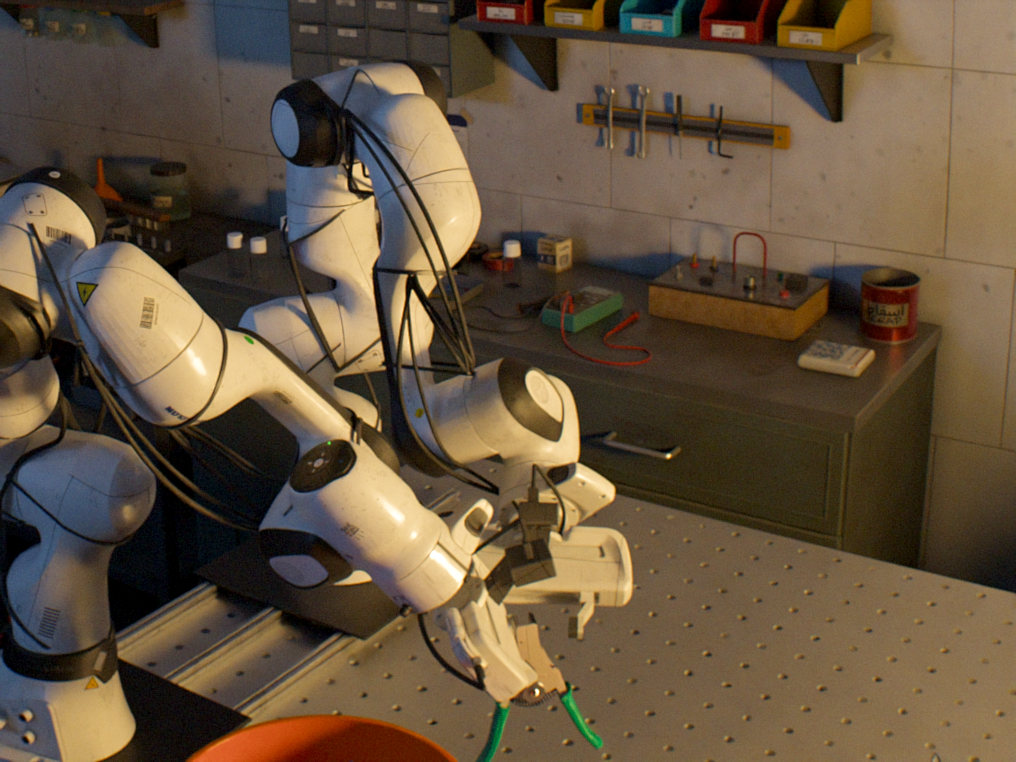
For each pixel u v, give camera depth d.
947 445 2.631
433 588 1.454
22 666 1.708
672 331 2.696
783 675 1.793
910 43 2.560
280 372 1.533
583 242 3.087
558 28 2.831
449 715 1.791
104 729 1.721
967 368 2.584
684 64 2.865
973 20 2.476
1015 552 2.569
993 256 2.520
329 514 1.444
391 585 1.462
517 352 2.698
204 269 3.226
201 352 1.444
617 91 2.973
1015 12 2.424
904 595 1.925
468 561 1.476
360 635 1.938
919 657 1.783
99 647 1.709
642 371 2.540
